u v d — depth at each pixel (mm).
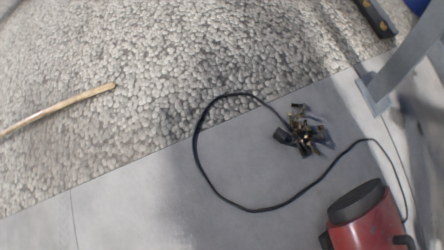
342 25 805
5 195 553
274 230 524
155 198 565
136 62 743
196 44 761
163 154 611
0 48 915
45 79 749
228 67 718
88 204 556
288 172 580
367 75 692
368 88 661
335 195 546
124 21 836
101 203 558
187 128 640
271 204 550
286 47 749
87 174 592
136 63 741
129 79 715
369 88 656
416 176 538
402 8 918
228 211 548
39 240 503
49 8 973
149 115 660
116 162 605
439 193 495
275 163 591
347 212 376
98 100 690
